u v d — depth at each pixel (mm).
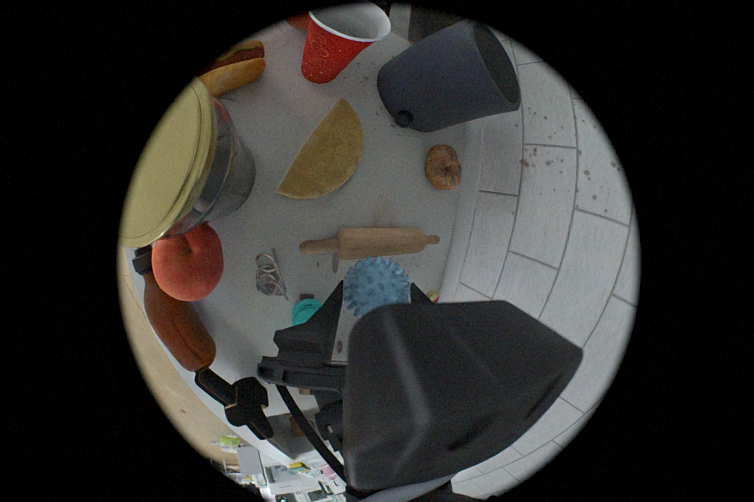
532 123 174
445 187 286
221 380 154
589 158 112
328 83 153
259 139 146
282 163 172
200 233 111
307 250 198
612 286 108
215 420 959
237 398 159
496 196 274
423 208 304
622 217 86
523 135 197
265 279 208
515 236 253
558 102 116
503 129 225
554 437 125
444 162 258
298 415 84
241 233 174
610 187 94
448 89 128
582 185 136
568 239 172
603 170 97
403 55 127
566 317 174
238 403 153
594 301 134
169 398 618
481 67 83
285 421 582
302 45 106
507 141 227
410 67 128
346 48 83
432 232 336
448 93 133
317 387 88
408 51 119
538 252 219
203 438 868
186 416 733
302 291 242
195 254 105
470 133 283
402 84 153
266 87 119
